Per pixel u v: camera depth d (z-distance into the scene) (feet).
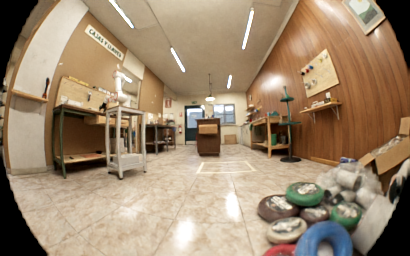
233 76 14.585
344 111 2.702
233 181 3.974
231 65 11.969
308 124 5.226
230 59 10.844
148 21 5.557
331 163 3.269
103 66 5.578
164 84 15.885
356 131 2.084
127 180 3.625
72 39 2.655
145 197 2.657
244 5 4.742
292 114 6.875
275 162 5.831
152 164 6.436
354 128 2.194
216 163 6.884
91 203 1.614
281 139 7.718
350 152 2.299
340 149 2.870
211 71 13.309
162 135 15.018
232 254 0.994
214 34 7.491
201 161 7.543
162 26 6.265
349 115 2.443
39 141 1.523
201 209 2.318
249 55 9.986
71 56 2.993
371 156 0.914
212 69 12.851
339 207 0.828
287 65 6.695
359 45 1.214
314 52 3.853
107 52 5.649
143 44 7.706
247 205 2.336
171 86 17.146
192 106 20.765
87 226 0.888
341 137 2.871
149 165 6.158
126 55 7.728
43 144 1.729
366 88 1.467
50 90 2.162
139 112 4.872
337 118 3.120
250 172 4.782
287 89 7.229
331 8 1.585
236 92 20.153
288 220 1.261
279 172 4.216
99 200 1.878
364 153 1.592
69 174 2.495
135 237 1.165
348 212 0.590
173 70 12.598
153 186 3.461
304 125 5.600
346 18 1.176
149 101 12.041
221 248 1.141
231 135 19.435
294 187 1.980
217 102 20.328
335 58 2.656
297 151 6.236
